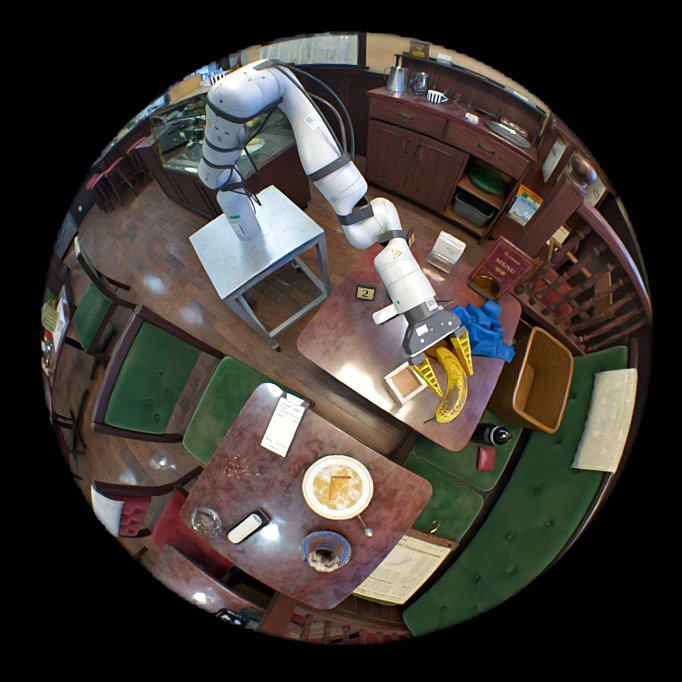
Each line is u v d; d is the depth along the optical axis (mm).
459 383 394
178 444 1166
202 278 1511
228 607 380
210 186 501
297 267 1439
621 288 587
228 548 496
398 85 903
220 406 859
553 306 693
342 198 331
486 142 889
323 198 1728
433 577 660
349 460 578
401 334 703
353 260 1533
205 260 750
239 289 726
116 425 529
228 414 851
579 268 495
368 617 488
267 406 640
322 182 310
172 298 1468
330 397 1270
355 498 555
